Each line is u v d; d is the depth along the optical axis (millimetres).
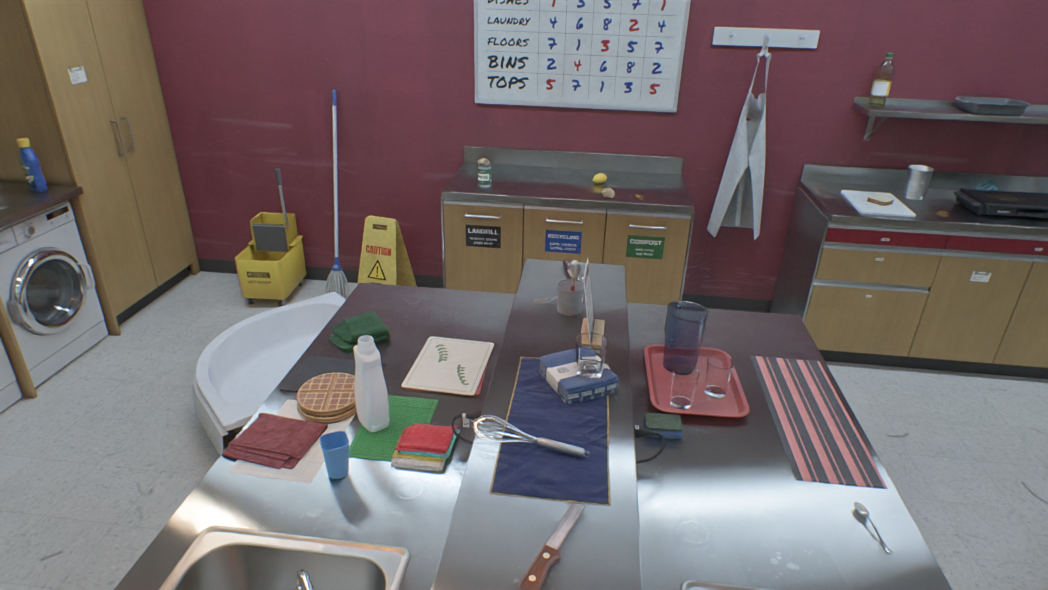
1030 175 3744
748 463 1620
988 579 2434
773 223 4045
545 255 3651
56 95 3312
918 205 3518
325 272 4574
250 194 4382
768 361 2048
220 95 4104
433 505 1467
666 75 3728
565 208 3532
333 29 3845
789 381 1949
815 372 1997
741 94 3736
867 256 3435
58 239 3421
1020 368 3669
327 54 3913
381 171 4199
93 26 3519
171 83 4107
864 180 3842
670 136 3887
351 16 3801
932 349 3624
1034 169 3727
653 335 2182
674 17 3591
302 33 3876
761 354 2089
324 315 3705
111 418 3161
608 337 1871
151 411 3218
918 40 3509
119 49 3721
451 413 1773
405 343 2097
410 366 1976
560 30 3689
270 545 1355
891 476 2926
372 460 1596
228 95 4097
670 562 1341
